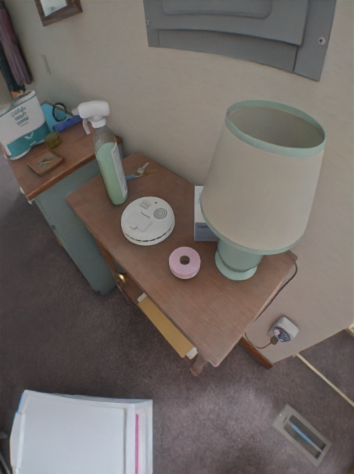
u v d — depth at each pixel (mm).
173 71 450
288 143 291
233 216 268
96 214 585
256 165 214
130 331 1173
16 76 1229
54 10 592
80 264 1025
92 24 530
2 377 1042
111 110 768
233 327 381
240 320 387
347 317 430
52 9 595
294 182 210
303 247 453
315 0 171
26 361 1100
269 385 921
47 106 1151
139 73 536
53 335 1188
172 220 508
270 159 202
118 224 555
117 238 530
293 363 959
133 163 703
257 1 220
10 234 1714
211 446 799
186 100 480
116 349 1120
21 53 1183
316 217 386
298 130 260
